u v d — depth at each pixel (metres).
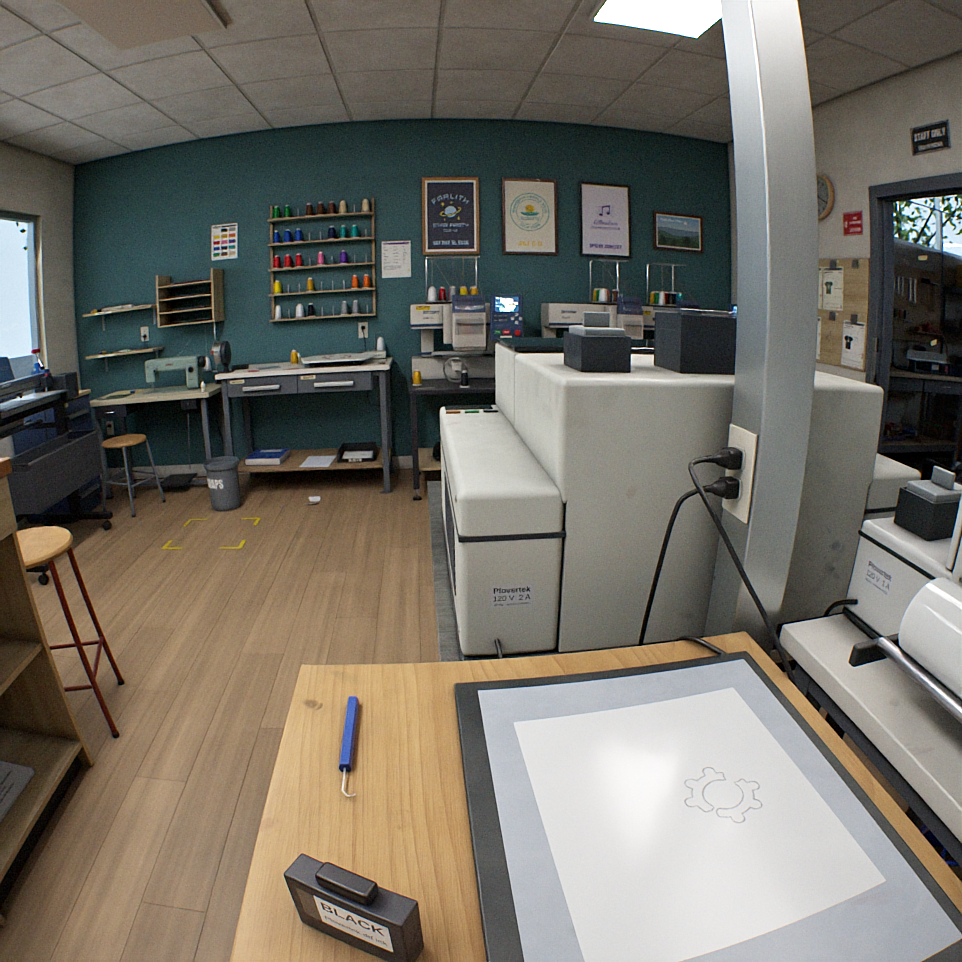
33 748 1.370
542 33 2.486
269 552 3.186
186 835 1.292
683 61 2.670
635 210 4.350
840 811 0.396
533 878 0.380
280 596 2.695
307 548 3.247
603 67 2.906
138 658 2.108
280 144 3.986
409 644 2.322
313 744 0.544
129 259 4.104
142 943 0.932
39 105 2.449
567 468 0.771
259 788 1.511
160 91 2.770
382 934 0.299
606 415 0.755
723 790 0.450
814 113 3.002
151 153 3.877
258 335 4.390
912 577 0.581
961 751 0.431
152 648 2.190
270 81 2.958
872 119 2.485
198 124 3.534
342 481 4.461
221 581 2.824
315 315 4.391
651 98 3.370
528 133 4.122
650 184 4.295
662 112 3.642
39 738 1.419
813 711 0.548
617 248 4.420
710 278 4.543
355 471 4.717
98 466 3.278
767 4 0.521
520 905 0.355
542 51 2.727
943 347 4.880
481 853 0.407
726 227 4.429
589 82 3.180
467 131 4.086
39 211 3.427
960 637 0.396
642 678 0.633
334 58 2.734
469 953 0.321
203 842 1.279
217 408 4.514
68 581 2.714
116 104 2.793
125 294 4.179
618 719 0.566
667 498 0.794
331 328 4.430
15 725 1.424
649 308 4.144
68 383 3.121
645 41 2.473
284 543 3.311
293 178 4.076
